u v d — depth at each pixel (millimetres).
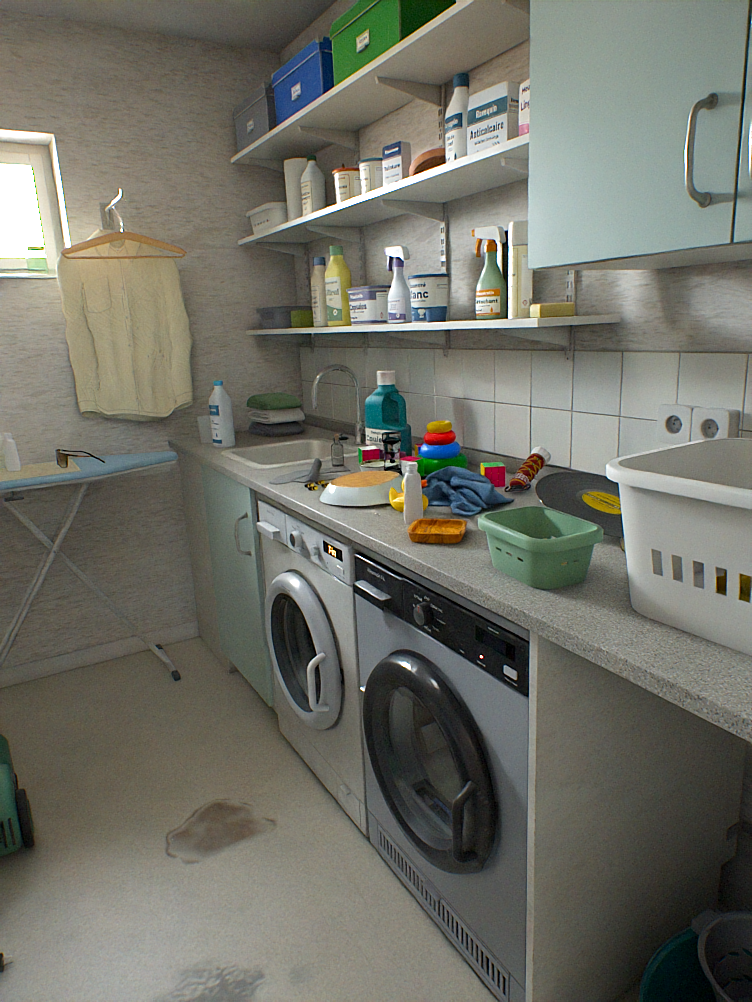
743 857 1526
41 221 2624
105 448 2765
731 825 1485
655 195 1060
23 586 2710
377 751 1583
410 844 1599
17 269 2636
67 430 2681
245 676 2500
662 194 1050
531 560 1120
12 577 2683
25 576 2706
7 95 2381
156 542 2942
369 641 1612
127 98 2566
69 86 2467
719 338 1377
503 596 1109
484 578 1189
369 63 1814
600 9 1091
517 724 1169
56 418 2654
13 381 2556
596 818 1232
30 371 2578
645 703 1240
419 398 2326
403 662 1414
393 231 2311
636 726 1240
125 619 2706
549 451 1832
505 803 1238
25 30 2371
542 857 1176
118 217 2628
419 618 1346
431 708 1317
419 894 1606
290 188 2499
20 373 2563
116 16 2420
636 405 1567
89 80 2494
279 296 3007
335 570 1703
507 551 1180
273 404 2794
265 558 2157
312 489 1876
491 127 1582
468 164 1551
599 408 1661
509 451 1971
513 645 1136
